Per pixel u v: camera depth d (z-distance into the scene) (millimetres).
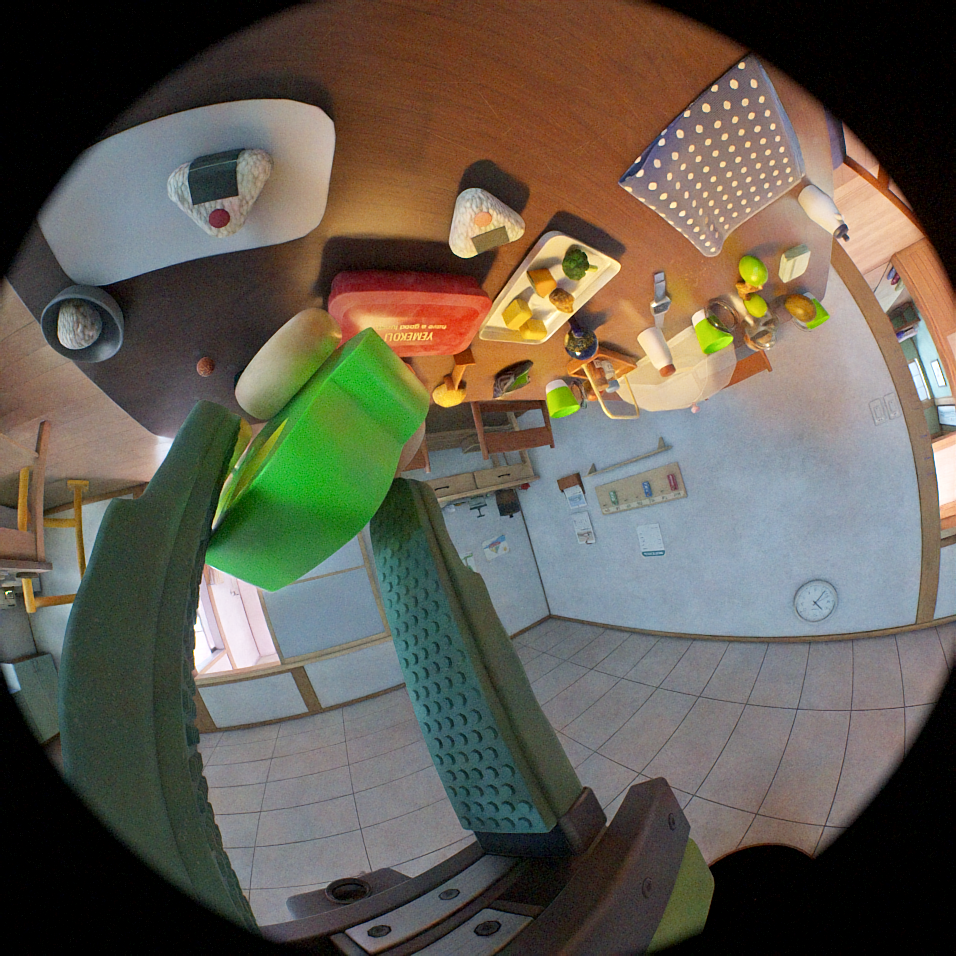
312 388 52
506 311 376
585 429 2424
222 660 2240
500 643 56
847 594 691
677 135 101
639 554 2119
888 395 435
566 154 148
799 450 988
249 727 1506
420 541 69
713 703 967
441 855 533
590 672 1843
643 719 1132
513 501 2994
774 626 1115
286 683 1856
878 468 551
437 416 2705
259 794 765
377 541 82
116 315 104
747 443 1278
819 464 885
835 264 465
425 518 74
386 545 78
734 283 349
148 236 81
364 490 50
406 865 467
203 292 174
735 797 369
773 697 725
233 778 831
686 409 1606
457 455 3262
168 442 1340
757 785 352
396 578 70
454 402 602
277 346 51
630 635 2163
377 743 1456
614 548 2343
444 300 280
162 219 78
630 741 1008
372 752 1351
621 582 2308
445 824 727
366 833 645
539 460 3028
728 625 1429
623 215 224
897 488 442
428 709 50
